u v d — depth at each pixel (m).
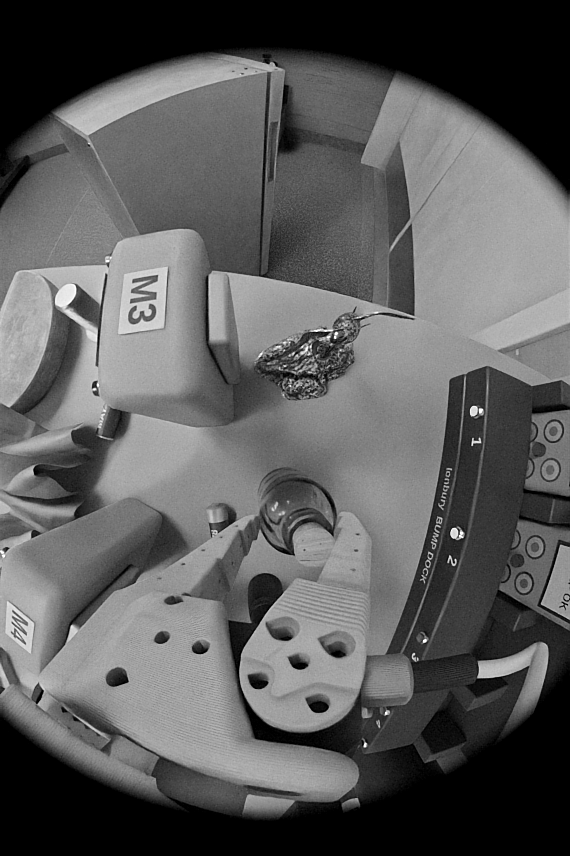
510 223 0.355
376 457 0.189
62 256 1.052
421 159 0.702
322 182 1.130
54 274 0.182
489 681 0.124
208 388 0.082
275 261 1.096
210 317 0.076
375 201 1.135
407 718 0.136
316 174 1.131
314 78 0.658
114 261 0.068
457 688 0.134
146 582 0.067
